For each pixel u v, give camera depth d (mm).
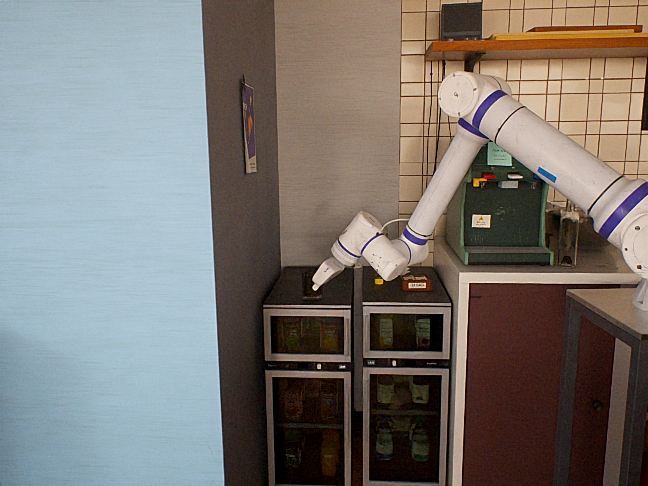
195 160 1346
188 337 1431
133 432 1491
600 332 1803
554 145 1347
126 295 1422
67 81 1333
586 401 1849
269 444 1988
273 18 2295
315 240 2484
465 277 1789
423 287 2033
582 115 2302
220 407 1461
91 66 1323
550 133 1364
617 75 2265
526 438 1887
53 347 1462
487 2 2248
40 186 1385
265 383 2123
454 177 1711
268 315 1900
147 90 1324
